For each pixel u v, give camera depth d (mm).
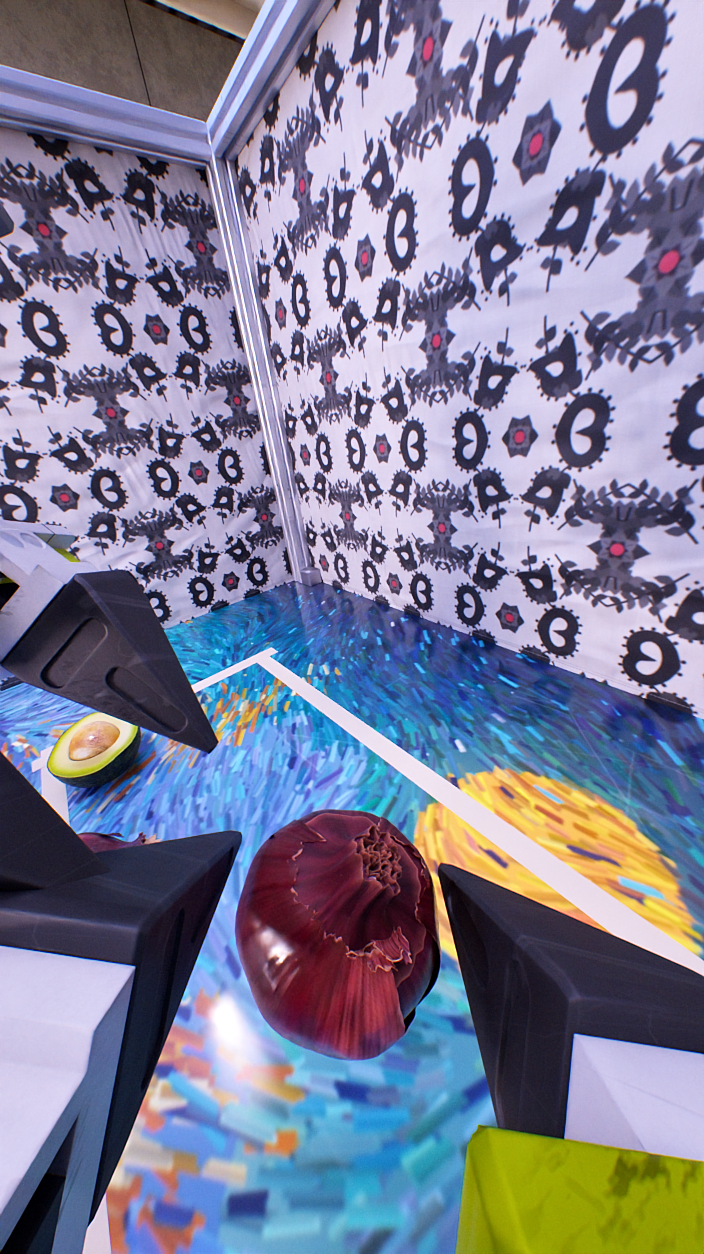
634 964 58
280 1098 165
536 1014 55
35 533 131
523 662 413
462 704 368
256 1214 141
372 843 83
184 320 530
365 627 536
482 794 280
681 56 204
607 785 272
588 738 311
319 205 416
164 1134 161
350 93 346
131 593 121
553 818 256
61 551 149
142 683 109
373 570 585
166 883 61
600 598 340
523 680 387
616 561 319
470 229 312
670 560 290
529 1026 56
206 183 504
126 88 1325
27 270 430
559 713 340
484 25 260
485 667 415
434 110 301
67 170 428
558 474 329
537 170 266
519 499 364
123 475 537
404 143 326
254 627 587
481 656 434
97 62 1269
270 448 632
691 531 274
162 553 596
